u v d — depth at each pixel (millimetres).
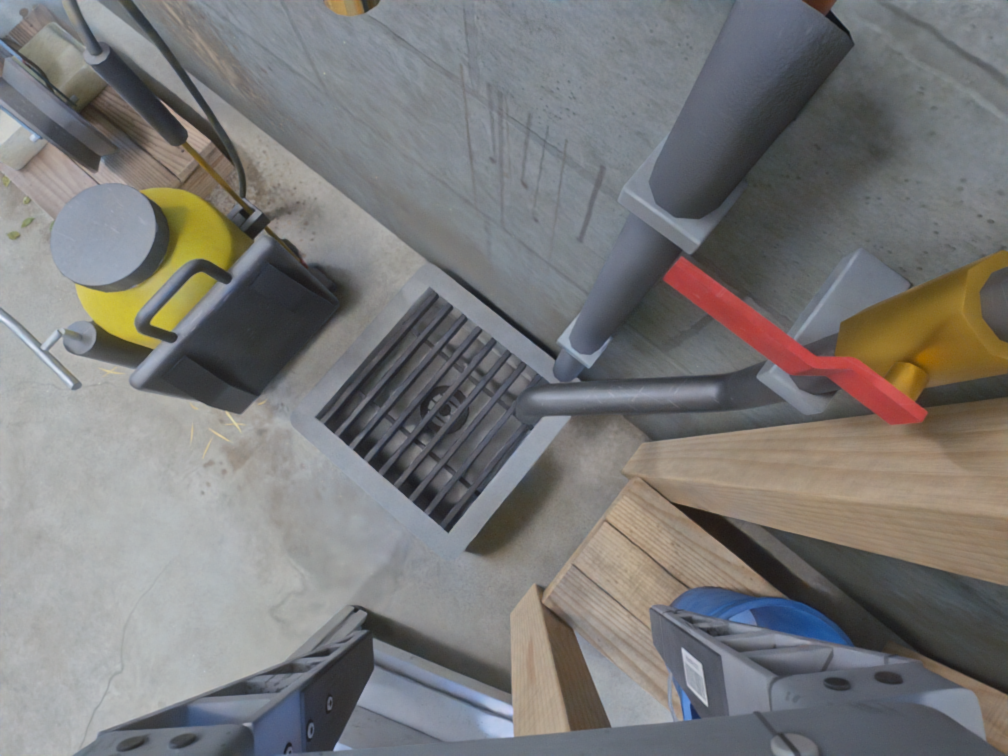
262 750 99
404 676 746
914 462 274
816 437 388
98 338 679
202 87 1078
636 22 242
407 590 899
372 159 708
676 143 233
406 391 869
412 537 914
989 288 142
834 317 251
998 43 156
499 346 895
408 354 860
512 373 853
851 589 840
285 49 587
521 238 573
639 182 275
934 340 157
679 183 247
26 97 737
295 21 504
